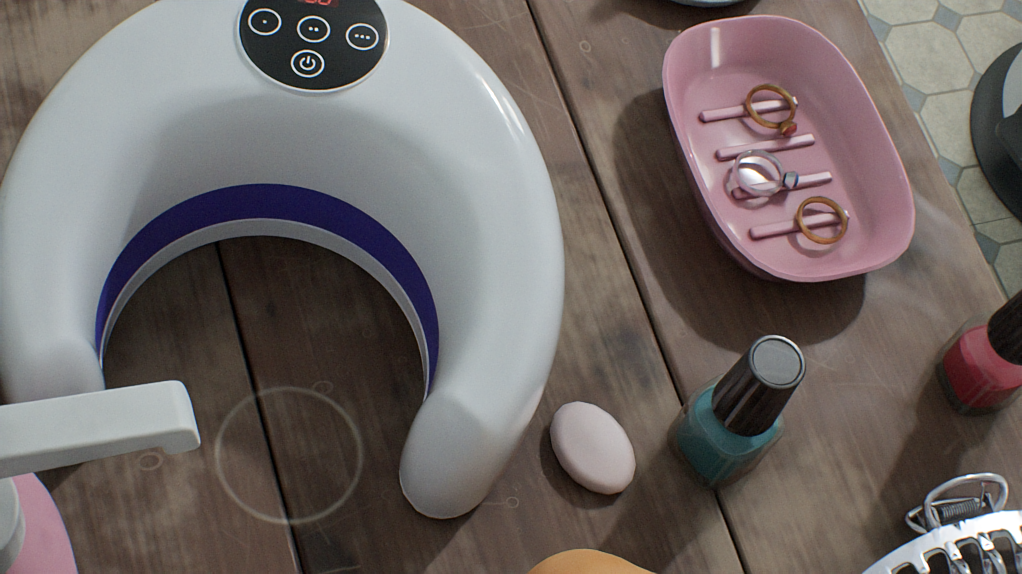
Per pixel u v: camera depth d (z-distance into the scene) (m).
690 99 0.647
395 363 0.573
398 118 0.519
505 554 0.545
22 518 0.354
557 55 0.652
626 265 0.610
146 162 0.514
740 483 0.574
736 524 0.566
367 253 0.576
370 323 0.579
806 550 0.565
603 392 0.582
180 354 0.560
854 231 0.630
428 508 0.537
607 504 0.561
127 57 0.514
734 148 0.636
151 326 0.563
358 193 0.546
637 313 0.600
